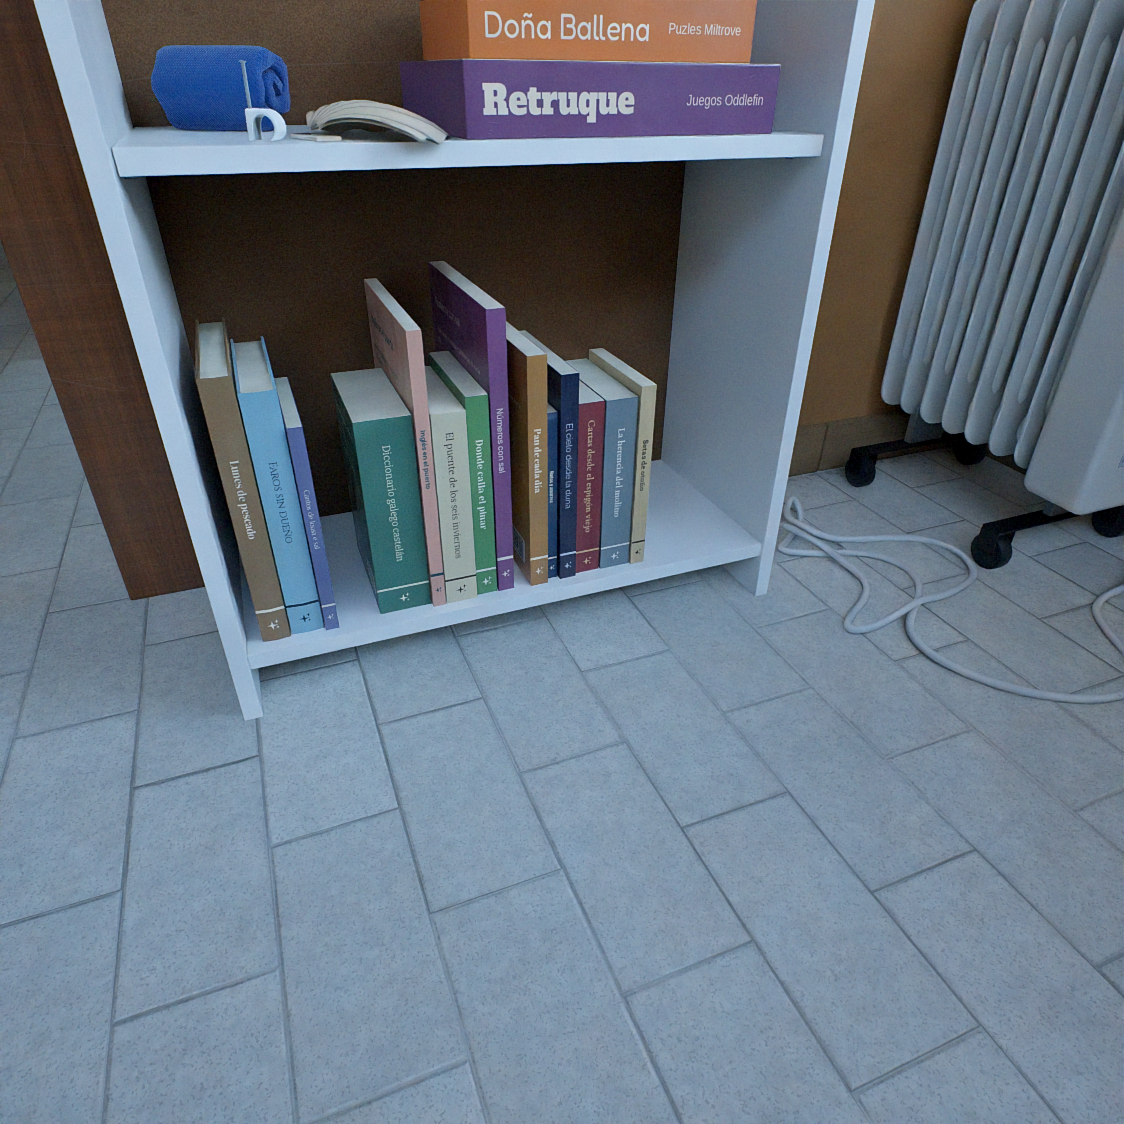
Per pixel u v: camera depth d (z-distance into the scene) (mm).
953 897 552
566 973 503
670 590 879
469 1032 472
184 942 519
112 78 562
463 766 653
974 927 533
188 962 507
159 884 556
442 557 711
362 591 752
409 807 616
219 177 680
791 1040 469
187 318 726
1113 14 744
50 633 802
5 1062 455
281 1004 485
